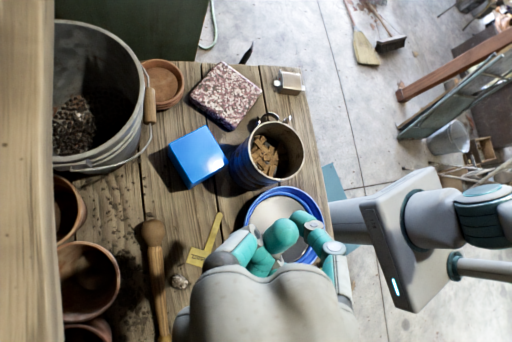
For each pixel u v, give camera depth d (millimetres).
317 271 141
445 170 2065
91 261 399
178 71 492
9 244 122
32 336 119
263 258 219
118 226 434
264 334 116
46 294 125
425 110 1768
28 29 145
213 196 510
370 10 2234
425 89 1878
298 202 575
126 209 445
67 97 420
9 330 116
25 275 122
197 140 444
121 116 453
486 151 2459
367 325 1564
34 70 142
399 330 1654
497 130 2368
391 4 2408
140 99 318
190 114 524
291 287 130
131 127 334
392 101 2064
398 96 2074
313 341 117
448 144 1936
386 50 2088
